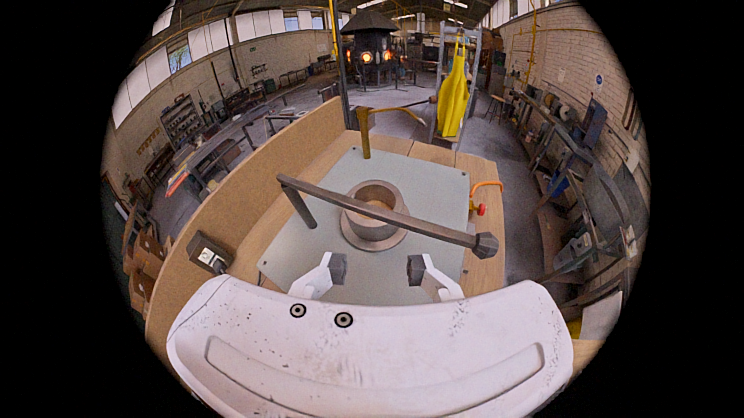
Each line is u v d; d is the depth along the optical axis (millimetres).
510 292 56
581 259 403
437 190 382
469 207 371
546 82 1541
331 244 304
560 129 952
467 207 342
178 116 2761
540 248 1006
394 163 457
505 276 936
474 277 290
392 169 440
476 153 1995
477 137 2290
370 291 242
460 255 270
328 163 580
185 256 192
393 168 443
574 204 986
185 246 195
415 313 57
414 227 164
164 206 1619
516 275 915
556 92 1337
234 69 4196
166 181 2328
